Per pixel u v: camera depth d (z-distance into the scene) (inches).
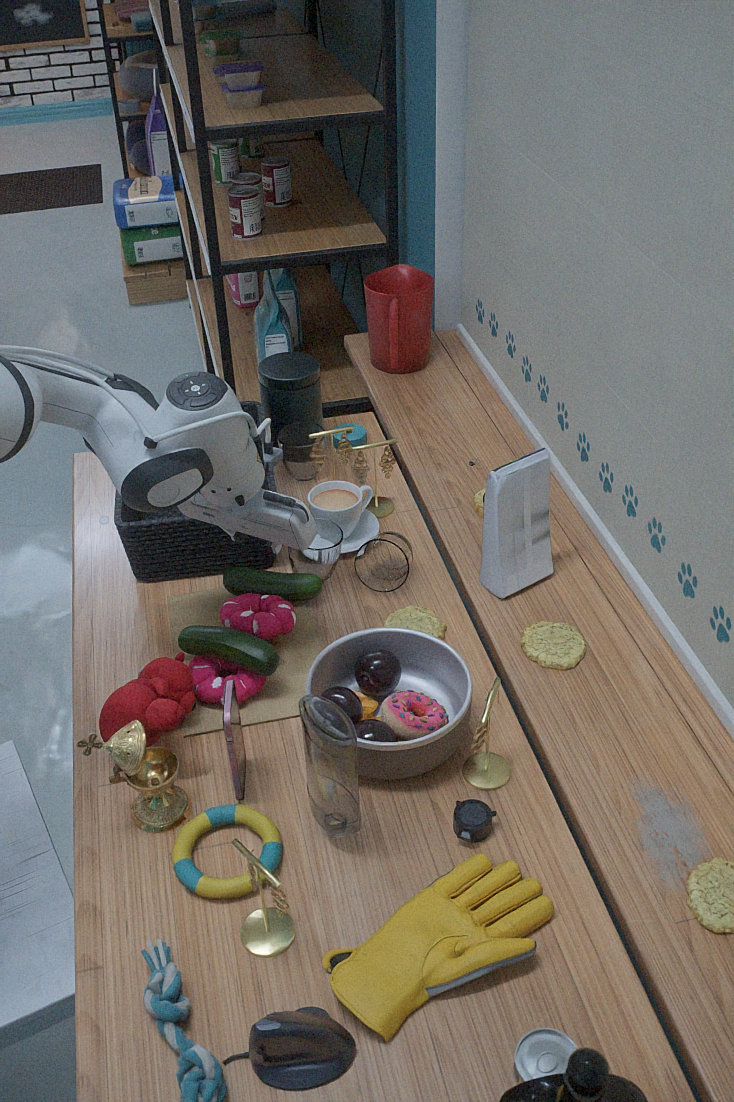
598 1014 41.13
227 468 50.46
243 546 63.42
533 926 43.94
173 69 104.99
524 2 65.34
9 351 44.62
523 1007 41.49
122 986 42.76
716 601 52.94
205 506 55.88
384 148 90.81
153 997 40.98
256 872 42.98
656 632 59.40
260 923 44.76
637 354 57.58
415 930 43.15
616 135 55.80
